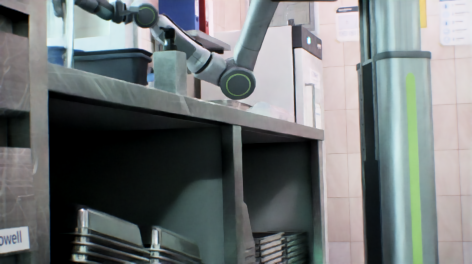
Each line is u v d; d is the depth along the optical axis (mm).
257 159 3357
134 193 2293
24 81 842
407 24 1847
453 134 4749
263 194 3342
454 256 4715
